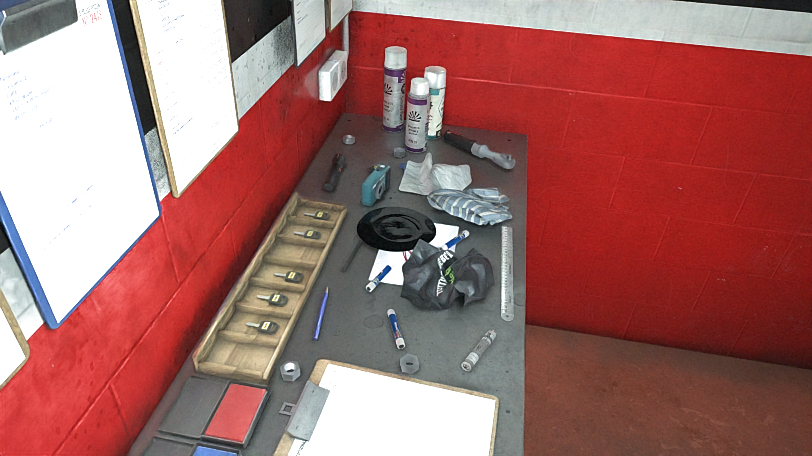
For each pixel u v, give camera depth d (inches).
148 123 31.76
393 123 68.72
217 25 34.30
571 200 77.22
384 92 67.20
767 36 61.49
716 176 71.60
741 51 62.80
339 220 53.18
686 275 80.84
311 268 47.85
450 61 69.22
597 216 77.93
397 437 35.62
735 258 77.86
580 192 76.29
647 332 88.10
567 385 82.12
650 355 87.47
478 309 45.37
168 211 35.14
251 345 41.00
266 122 48.73
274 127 50.73
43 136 22.02
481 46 67.53
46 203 22.67
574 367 84.88
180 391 37.42
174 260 36.71
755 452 74.69
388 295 46.21
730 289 80.88
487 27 66.16
